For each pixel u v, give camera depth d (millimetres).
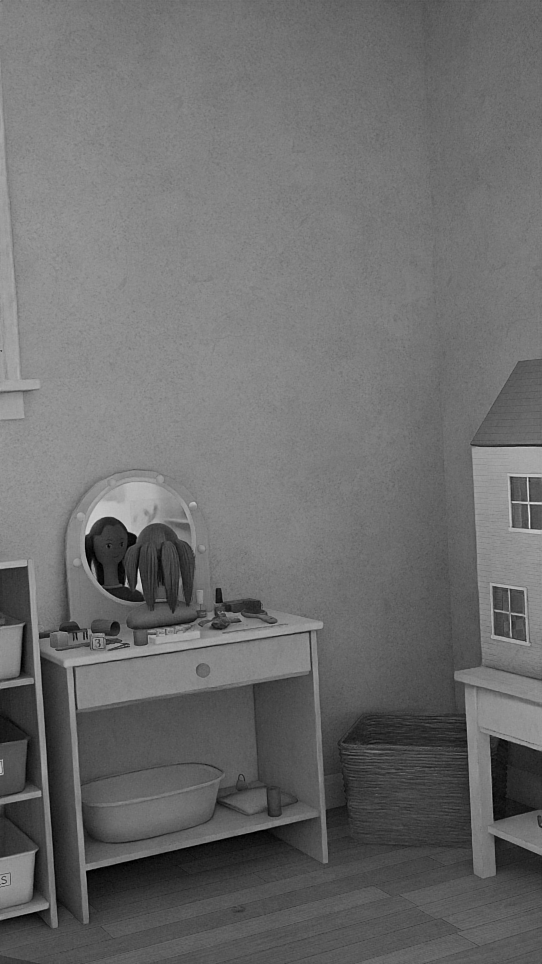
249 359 3443
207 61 3363
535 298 3341
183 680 2954
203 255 3370
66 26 3175
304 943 2685
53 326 3176
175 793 3010
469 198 3558
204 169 3366
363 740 3535
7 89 3107
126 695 2887
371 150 3616
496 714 2901
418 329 3707
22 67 3124
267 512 3480
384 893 2937
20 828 3003
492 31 3415
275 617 3208
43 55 3149
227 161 3398
